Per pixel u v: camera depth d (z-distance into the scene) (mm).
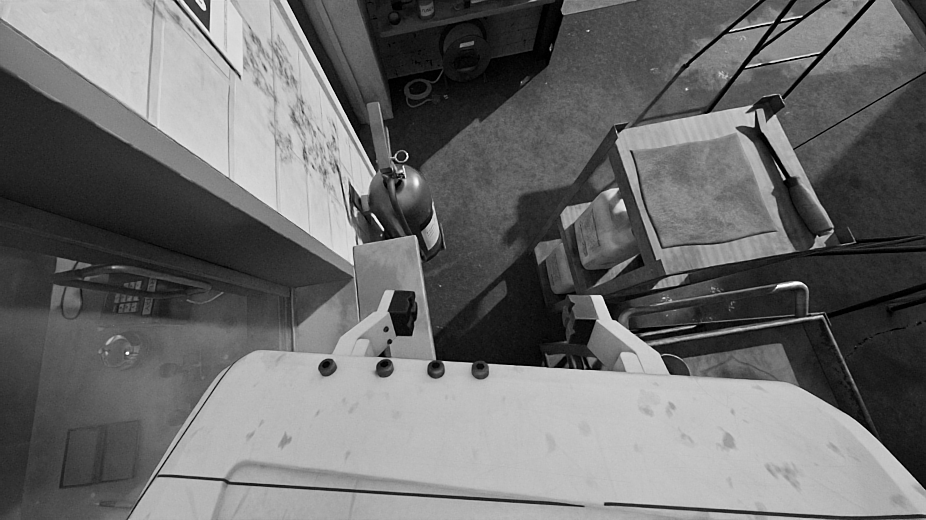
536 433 87
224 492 84
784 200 648
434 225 821
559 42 1917
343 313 574
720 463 77
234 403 102
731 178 667
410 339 553
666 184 675
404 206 649
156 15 230
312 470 86
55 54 160
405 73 1931
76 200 236
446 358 1534
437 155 1800
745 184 662
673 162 686
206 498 82
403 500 79
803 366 690
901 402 1343
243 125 315
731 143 686
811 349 697
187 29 259
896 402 1345
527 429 88
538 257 1513
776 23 1331
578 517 74
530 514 75
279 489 84
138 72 206
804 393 89
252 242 361
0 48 140
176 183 236
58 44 163
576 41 1908
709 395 90
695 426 84
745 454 78
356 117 1815
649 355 111
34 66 151
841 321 1435
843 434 78
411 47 1772
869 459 73
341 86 1591
